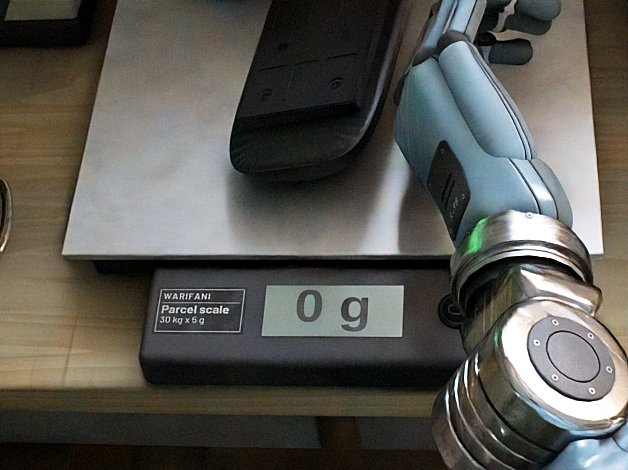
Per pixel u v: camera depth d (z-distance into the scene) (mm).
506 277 554
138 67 796
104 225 726
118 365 726
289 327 686
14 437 847
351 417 833
